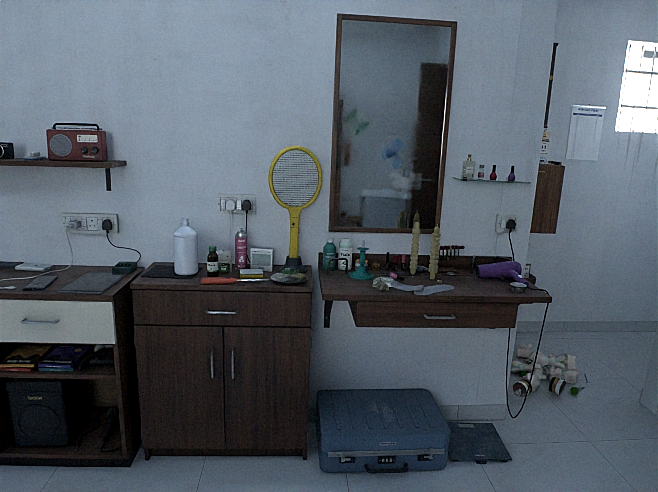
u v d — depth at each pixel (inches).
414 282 77.26
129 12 73.43
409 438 77.06
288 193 81.80
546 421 94.71
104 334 68.89
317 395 87.57
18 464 75.28
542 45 79.15
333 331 88.23
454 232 85.56
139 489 72.16
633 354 126.77
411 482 76.52
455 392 93.08
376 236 84.67
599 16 121.02
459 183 83.57
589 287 138.48
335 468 77.12
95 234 80.97
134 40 74.43
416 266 79.13
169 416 76.28
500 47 78.76
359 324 71.54
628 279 138.86
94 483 72.76
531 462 82.18
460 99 80.26
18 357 73.18
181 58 75.59
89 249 81.48
